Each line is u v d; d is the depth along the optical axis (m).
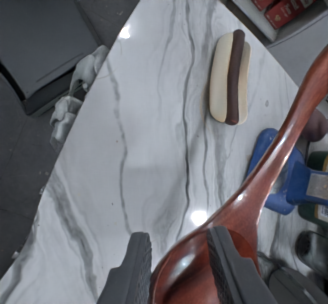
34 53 0.727
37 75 0.738
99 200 0.250
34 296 0.221
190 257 0.133
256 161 0.336
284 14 1.019
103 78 0.246
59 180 0.230
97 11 1.067
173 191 0.292
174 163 0.291
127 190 0.264
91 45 0.821
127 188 0.264
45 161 1.001
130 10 1.147
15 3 0.707
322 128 0.364
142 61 0.266
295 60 1.143
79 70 0.404
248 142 0.349
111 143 0.253
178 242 0.116
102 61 0.413
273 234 0.394
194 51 0.298
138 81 0.265
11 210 0.930
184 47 0.291
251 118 0.351
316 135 0.372
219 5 0.317
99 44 0.862
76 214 0.239
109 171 0.254
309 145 0.430
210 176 0.319
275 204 0.357
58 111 0.382
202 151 0.311
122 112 0.258
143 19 0.264
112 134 0.254
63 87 0.835
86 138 0.241
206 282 0.132
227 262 0.083
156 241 0.284
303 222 0.445
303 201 0.351
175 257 0.125
